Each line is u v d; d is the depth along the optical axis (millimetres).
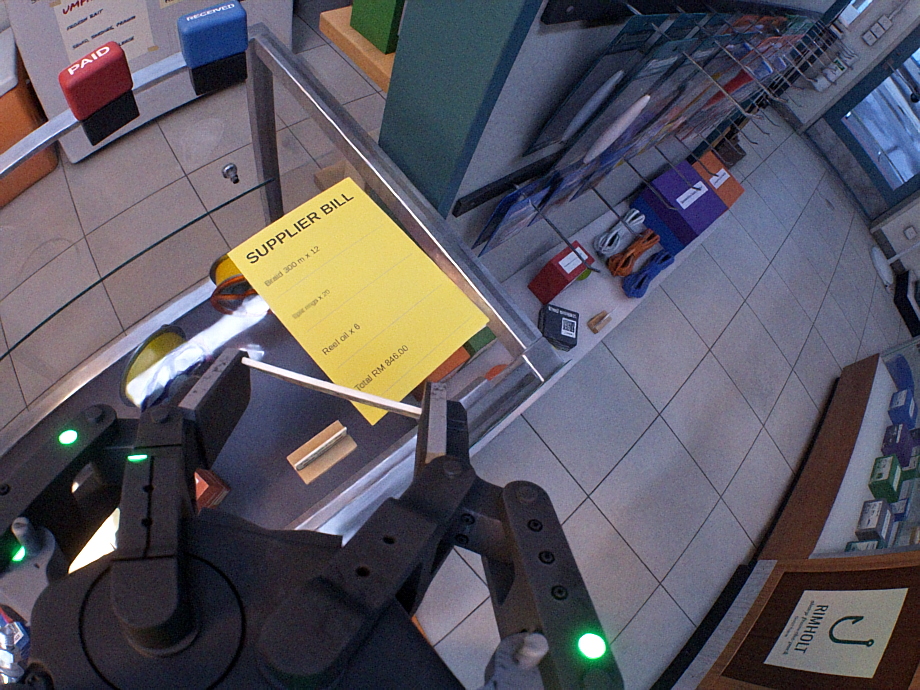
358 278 290
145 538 64
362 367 271
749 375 1662
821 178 2637
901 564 740
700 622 1245
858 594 803
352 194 310
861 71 2064
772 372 1716
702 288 1738
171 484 77
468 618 1080
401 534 82
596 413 1395
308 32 1645
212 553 72
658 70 350
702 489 1417
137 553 59
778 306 1880
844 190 2750
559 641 71
